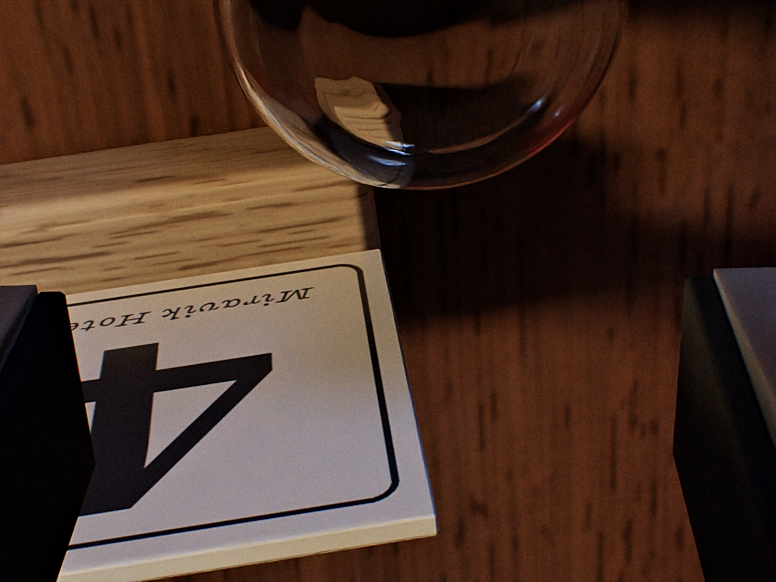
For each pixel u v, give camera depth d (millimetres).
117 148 250
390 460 184
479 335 279
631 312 281
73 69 246
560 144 262
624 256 275
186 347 216
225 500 180
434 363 281
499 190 265
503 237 270
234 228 235
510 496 299
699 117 263
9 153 252
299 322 219
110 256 235
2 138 250
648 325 283
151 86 249
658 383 289
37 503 92
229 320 222
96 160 246
